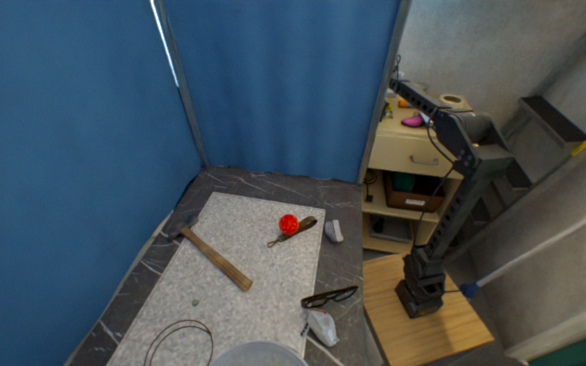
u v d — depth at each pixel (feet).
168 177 2.692
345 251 2.469
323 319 1.884
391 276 2.846
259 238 2.549
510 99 4.146
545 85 3.666
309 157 3.046
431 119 2.010
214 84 2.632
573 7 3.283
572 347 3.322
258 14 2.130
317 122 2.697
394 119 3.651
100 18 1.727
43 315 1.592
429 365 3.311
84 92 1.681
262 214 2.774
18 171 1.383
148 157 2.341
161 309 2.047
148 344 1.870
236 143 3.099
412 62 4.049
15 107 1.340
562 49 3.591
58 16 1.463
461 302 2.649
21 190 1.405
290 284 2.211
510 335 4.030
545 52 3.649
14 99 1.332
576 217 3.245
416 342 2.377
